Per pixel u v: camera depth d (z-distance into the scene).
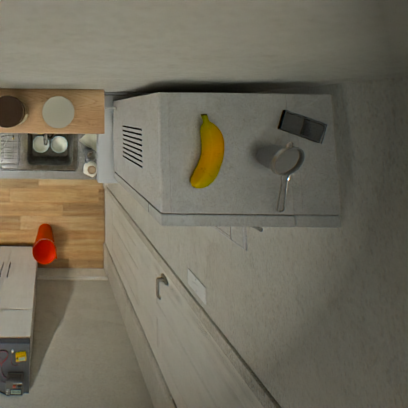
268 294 0.491
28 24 0.140
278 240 0.471
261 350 0.506
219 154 0.306
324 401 0.390
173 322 0.862
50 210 1.923
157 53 0.204
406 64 0.236
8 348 1.053
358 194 0.351
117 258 1.567
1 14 0.126
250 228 0.537
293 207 0.331
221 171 0.335
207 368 0.678
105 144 0.595
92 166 1.040
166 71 0.290
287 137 0.339
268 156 0.335
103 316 1.451
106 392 1.056
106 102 0.604
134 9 0.119
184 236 0.795
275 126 0.340
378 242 0.329
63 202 1.928
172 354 0.866
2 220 1.917
